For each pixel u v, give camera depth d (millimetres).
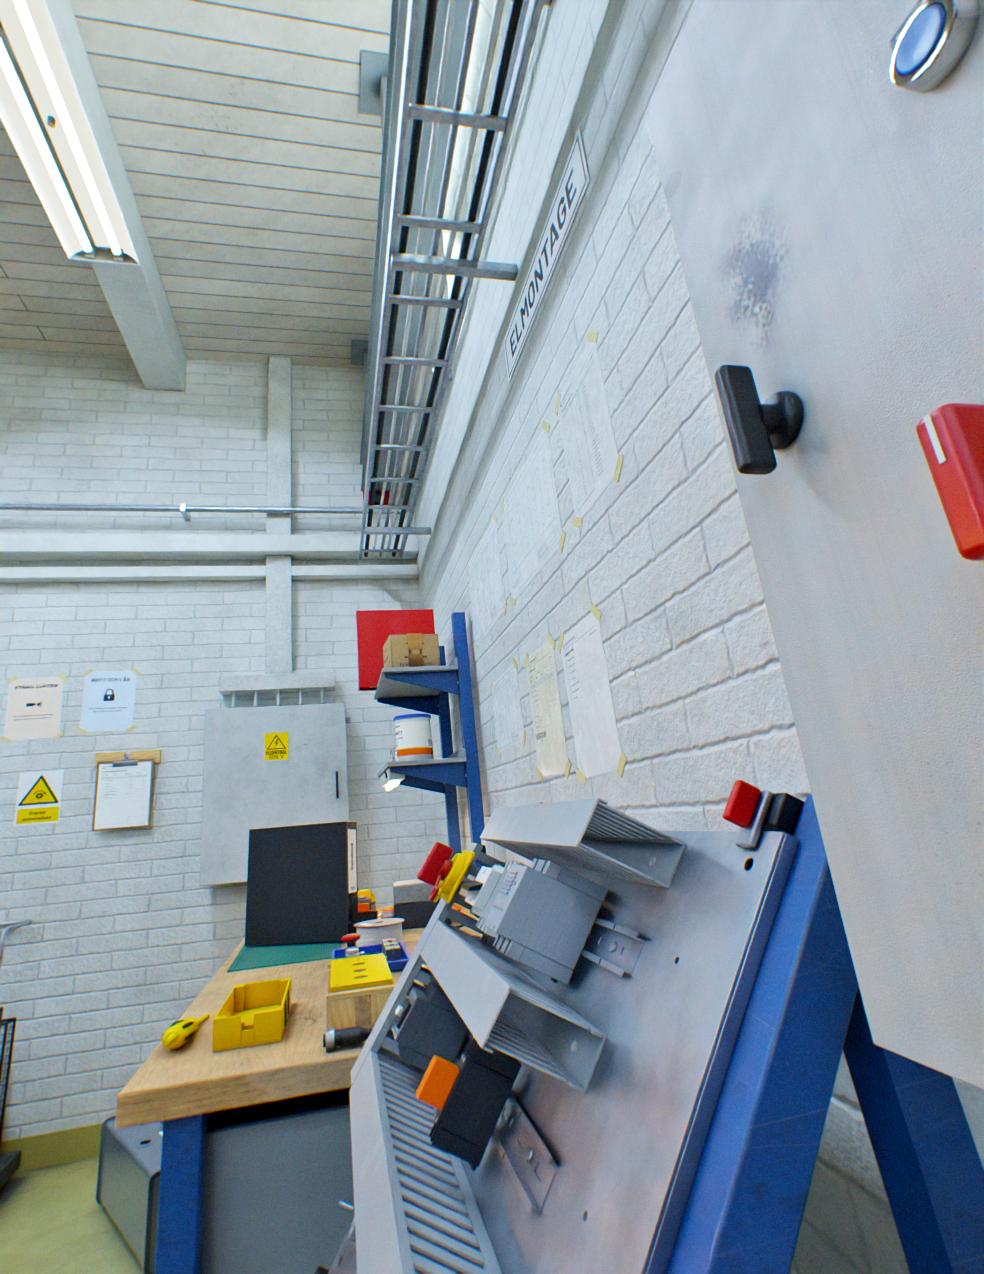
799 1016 368
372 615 2561
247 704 3265
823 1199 684
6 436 3463
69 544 3218
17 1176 2499
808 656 320
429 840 3226
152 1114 833
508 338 1746
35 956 2762
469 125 1324
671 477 945
